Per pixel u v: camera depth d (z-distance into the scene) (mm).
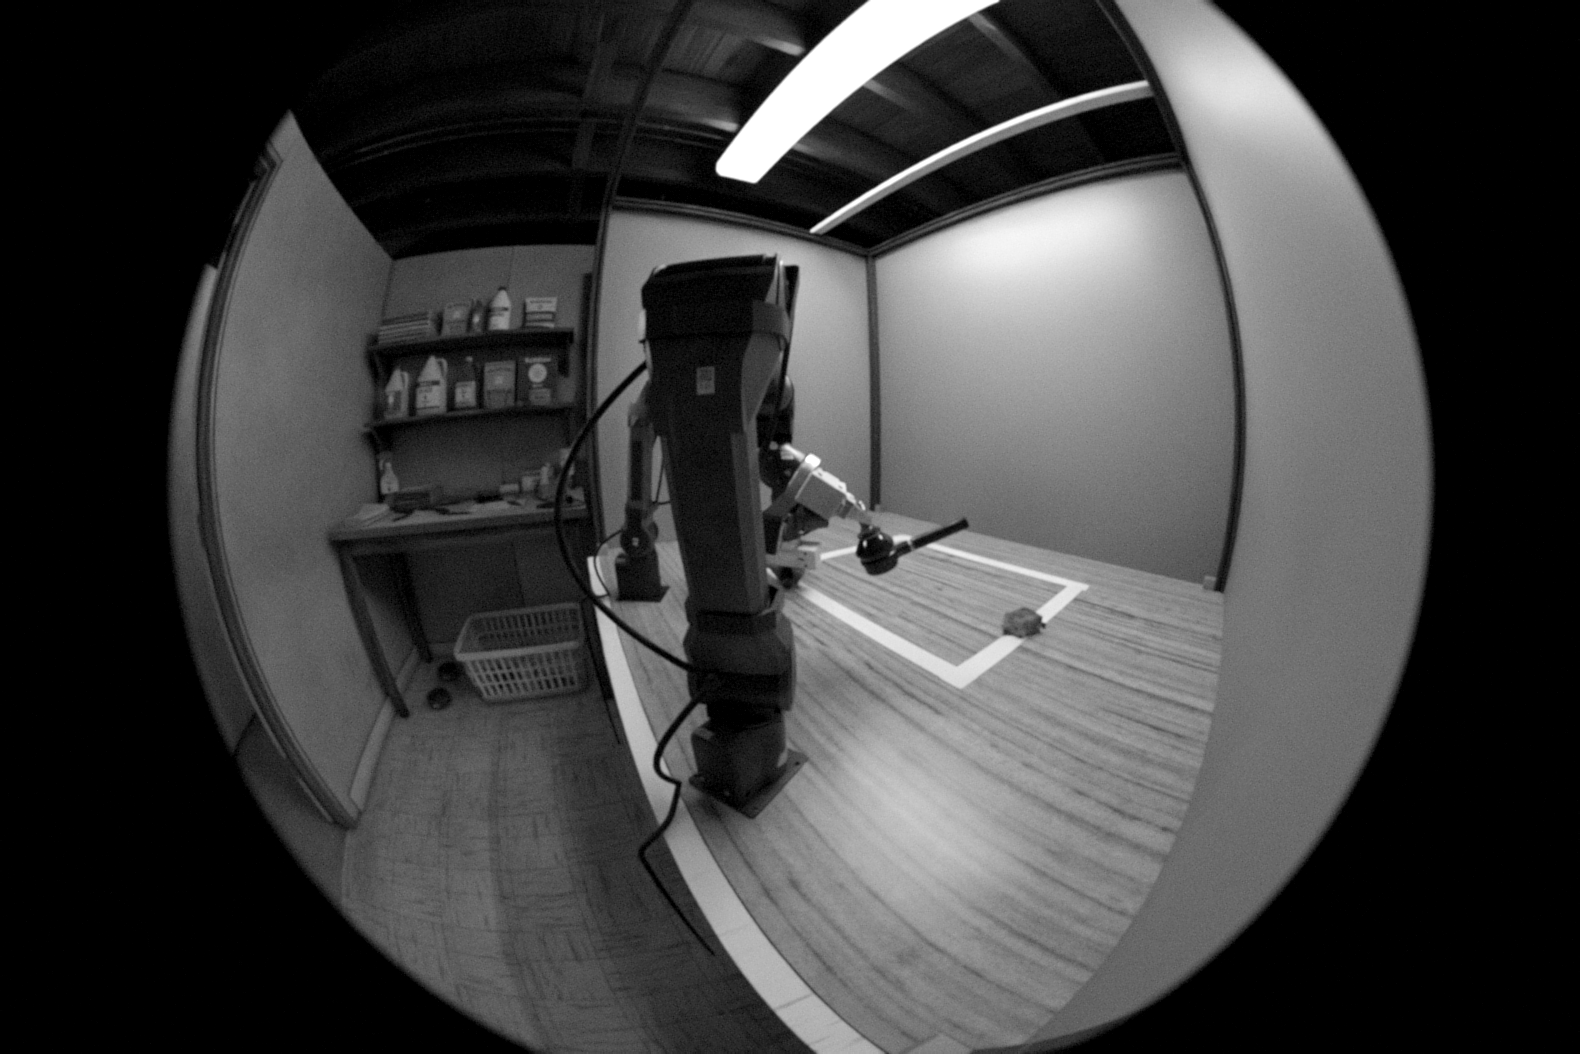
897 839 224
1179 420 598
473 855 455
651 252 983
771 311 199
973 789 266
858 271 1380
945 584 773
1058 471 896
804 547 756
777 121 859
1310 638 63
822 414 1362
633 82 711
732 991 288
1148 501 683
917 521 1328
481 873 407
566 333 1518
